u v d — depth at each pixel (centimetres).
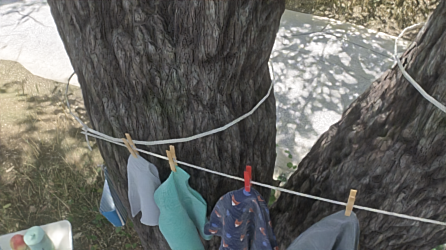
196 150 88.1
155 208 86.6
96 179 231.3
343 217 61.7
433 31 60.9
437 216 71.6
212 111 85.0
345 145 90.9
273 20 77.7
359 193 83.4
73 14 78.0
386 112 75.4
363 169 80.9
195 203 85.8
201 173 91.3
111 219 127.7
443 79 57.0
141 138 85.8
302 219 112.7
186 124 82.9
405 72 64.8
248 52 79.6
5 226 192.1
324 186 97.6
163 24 76.9
